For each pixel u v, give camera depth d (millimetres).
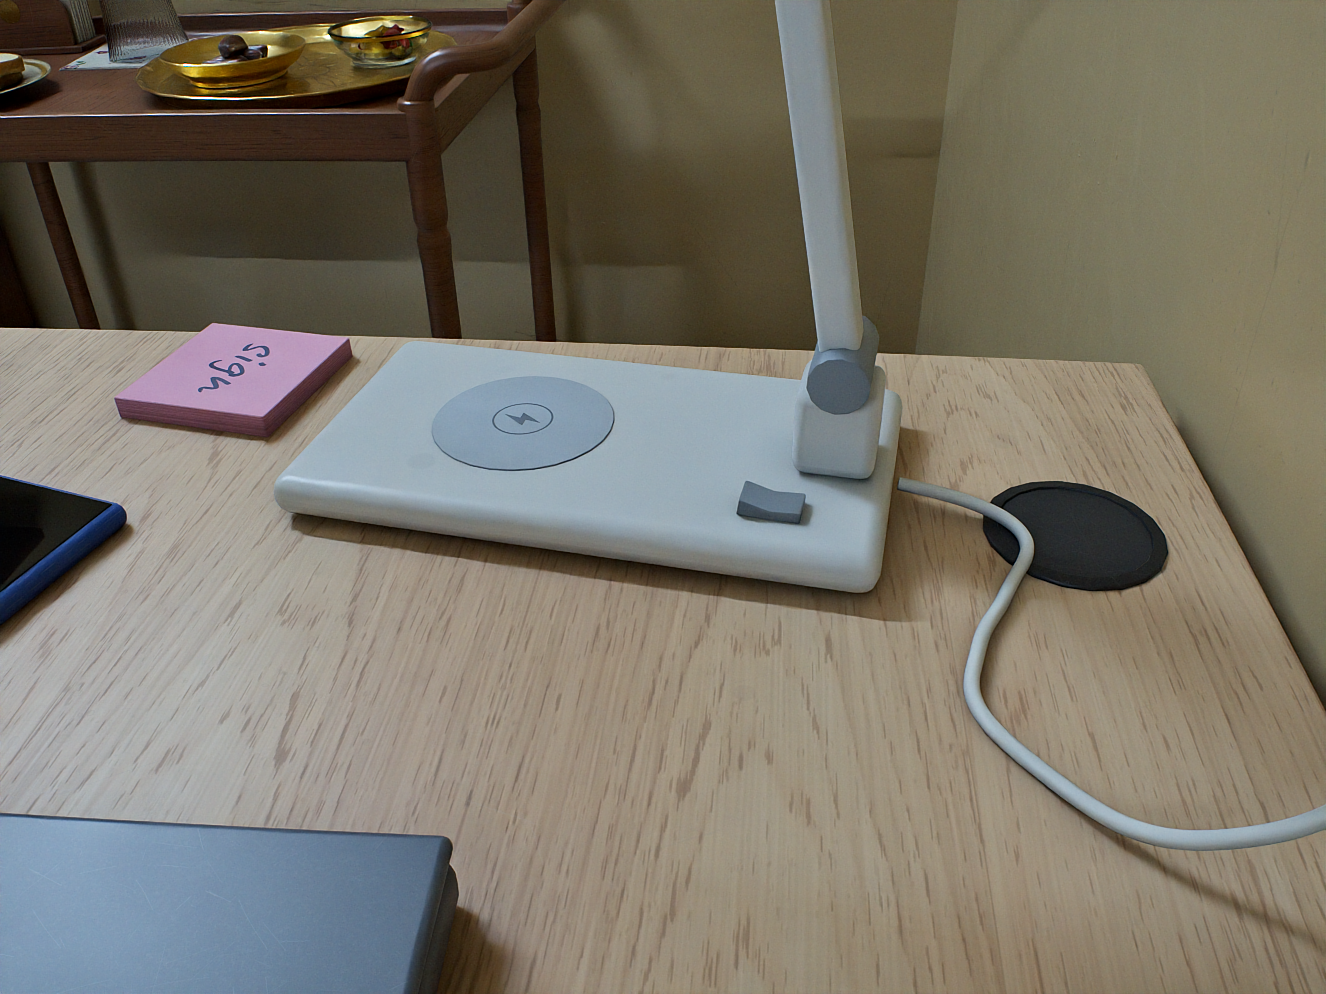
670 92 1302
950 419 464
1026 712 325
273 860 255
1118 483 423
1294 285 396
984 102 1031
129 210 1462
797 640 353
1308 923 263
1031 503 411
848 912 270
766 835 290
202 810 299
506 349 524
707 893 275
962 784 303
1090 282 662
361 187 1411
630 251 1425
